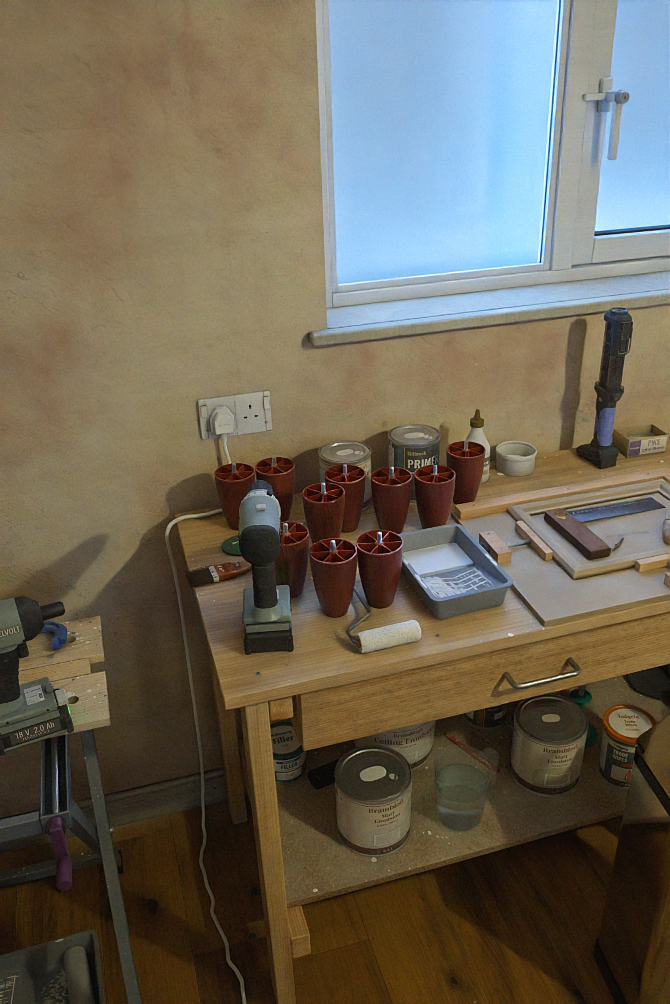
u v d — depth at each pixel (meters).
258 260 1.610
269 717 1.343
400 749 1.895
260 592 1.319
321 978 1.771
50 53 1.361
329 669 1.323
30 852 2.074
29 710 1.286
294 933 1.623
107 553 1.802
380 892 1.948
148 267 1.559
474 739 2.031
